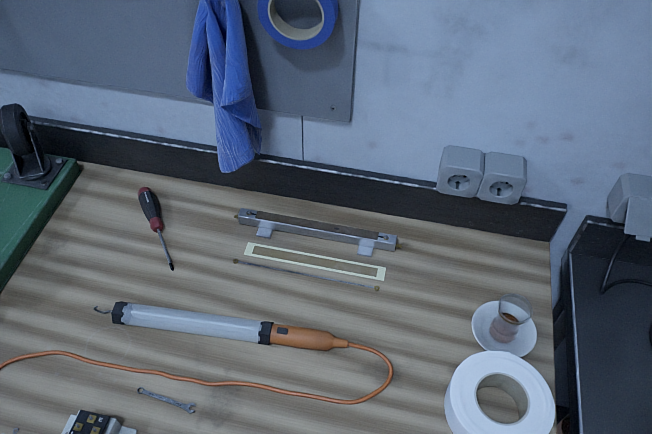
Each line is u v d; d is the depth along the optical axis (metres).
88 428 0.833
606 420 0.916
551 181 1.017
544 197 1.051
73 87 1.095
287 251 1.091
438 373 0.941
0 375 0.930
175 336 0.978
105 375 0.933
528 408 0.852
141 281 1.046
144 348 0.963
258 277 1.055
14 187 1.133
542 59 0.839
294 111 1.001
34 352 0.956
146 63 0.989
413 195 1.089
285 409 0.901
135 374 0.934
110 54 0.991
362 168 1.095
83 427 0.834
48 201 1.118
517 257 1.090
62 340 0.971
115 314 0.964
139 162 1.191
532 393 0.866
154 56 0.974
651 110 0.865
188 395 0.913
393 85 0.931
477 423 0.838
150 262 1.073
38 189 1.131
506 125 0.944
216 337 0.977
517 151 0.982
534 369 0.891
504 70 0.866
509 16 0.799
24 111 1.128
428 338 0.981
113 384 0.923
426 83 0.915
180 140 1.137
